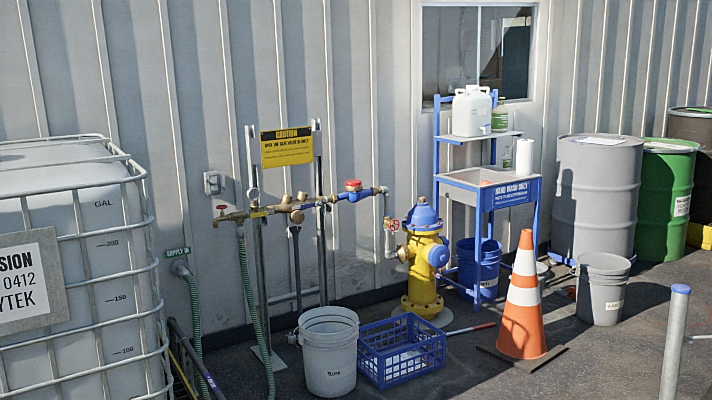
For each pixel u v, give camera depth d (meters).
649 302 3.816
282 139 3.043
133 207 1.845
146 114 2.933
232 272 3.354
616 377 2.994
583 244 4.109
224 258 3.311
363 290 3.859
